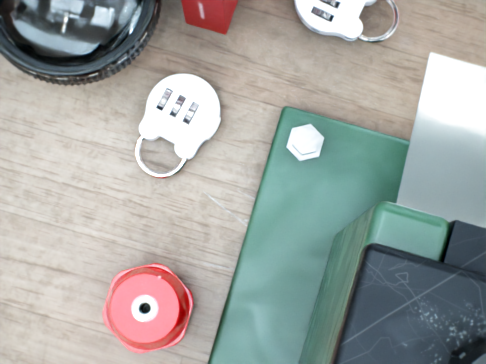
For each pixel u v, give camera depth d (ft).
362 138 2.060
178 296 1.935
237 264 2.048
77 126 2.101
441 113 1.820
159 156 2.097
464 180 1.763
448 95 1.839
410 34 2.113
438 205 1.735
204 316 2.076
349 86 2.106
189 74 2.069
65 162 2.097
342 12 2.078
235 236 2.087
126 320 1.928
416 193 1.741
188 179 2.094
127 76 2.108
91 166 2.096
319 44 2.112
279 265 2.044
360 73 2.108
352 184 2.054
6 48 1.921
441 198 1.742
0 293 2.080
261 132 2.100
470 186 1.759
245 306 2.038
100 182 2.094
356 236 1.538
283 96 2.105
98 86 2.107
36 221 2.089
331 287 1.737
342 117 2.102
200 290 2.080
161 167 2.096
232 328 2.036
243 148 2.098
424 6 2.117
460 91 1.846
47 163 2.097
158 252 2.085
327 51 2.111
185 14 2.043
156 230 2.088
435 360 1.338
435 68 1.863
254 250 2.045
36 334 2.074
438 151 1.783
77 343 2.073
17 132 2.101
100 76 1.943
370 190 2.053
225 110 2.103
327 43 2.112
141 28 1.903
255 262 2.044
